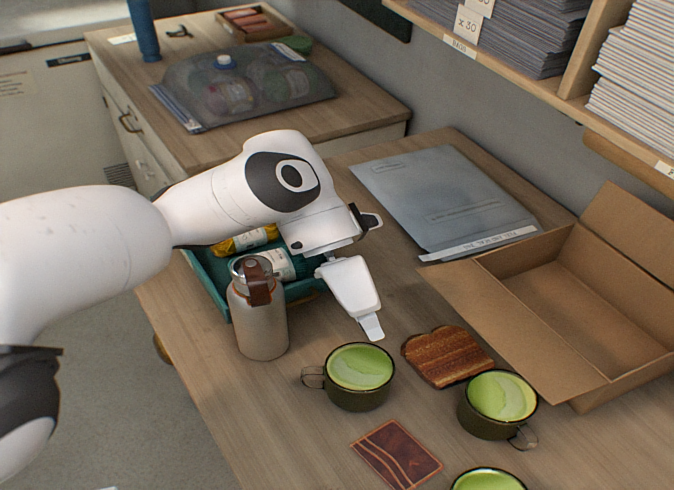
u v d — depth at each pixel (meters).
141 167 1.808
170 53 1.717
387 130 1.550
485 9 0.771
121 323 2.023
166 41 1.770
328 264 0.741
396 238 1.131
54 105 2.005
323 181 0.749
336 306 1.010
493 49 0.794
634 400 0.890
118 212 0.460
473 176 1.221
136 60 1.685
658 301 0.918
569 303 1.016
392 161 1.262
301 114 1.500
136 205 0.480
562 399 0.733
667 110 0.620
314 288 0.997
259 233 1.055
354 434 0.844
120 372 1.885
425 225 1.115
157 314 0.992
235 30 1.767
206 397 0.882
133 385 1.852
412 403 0.881
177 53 1.718
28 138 2.056
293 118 1.486
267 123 1.468
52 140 2.102
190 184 0.695
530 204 1.208
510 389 0.809
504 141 1.291
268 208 0.658
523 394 0.804
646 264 0.916
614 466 0.816
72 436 1.727
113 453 1.692
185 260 1.081
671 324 0.916
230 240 1.038
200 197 0.678
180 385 1.855
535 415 0.870
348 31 1.640
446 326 0.969
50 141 2.102
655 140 0.647
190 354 0.936
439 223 1.118
